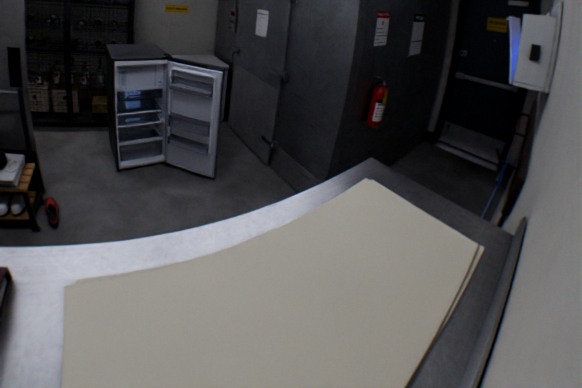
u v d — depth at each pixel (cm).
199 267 18.9
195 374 8.7
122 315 12.4
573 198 7.5
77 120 277.8
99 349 9.3
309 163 189.9
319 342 10.8
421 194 28.3
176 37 362.8
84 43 308.2
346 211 27.1
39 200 138.1
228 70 343.0
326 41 190.7
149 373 8.4
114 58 196.8
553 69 34.7
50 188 157.9
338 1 182.3
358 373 8.1
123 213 153.6
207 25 381.9
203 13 377.8
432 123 261.2
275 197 189.8
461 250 16.5
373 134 194.5
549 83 35.0
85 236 123.0
